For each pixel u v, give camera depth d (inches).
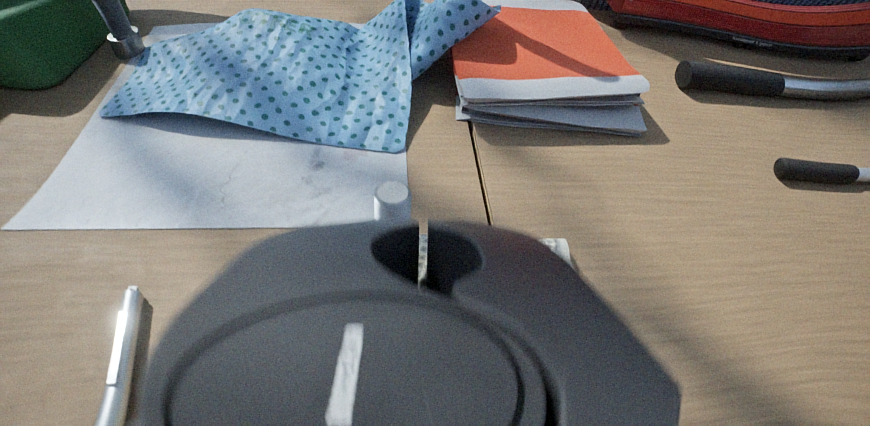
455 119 15.10
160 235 10.85
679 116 16.72
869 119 18.80
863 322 11.28
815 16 20.38
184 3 18.98
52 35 14.08
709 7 19.94
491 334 2.21
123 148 12.63
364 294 2.61
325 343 2.09
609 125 15.00
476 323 2.31
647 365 2.01
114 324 9.16
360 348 2.04
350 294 2.60
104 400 7.65
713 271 11.94
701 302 11.23
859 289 12.04
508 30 17.18
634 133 15.52
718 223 13.18
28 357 8.51
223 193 11.91
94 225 10.73
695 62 17.34
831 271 12.40
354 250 3.33
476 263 3.60
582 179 13.81
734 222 13.29
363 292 2.64
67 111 13.54
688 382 9.76
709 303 11.23
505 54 15.93
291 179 12.50
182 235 10.93
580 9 18.78
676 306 11.08
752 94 18.48
